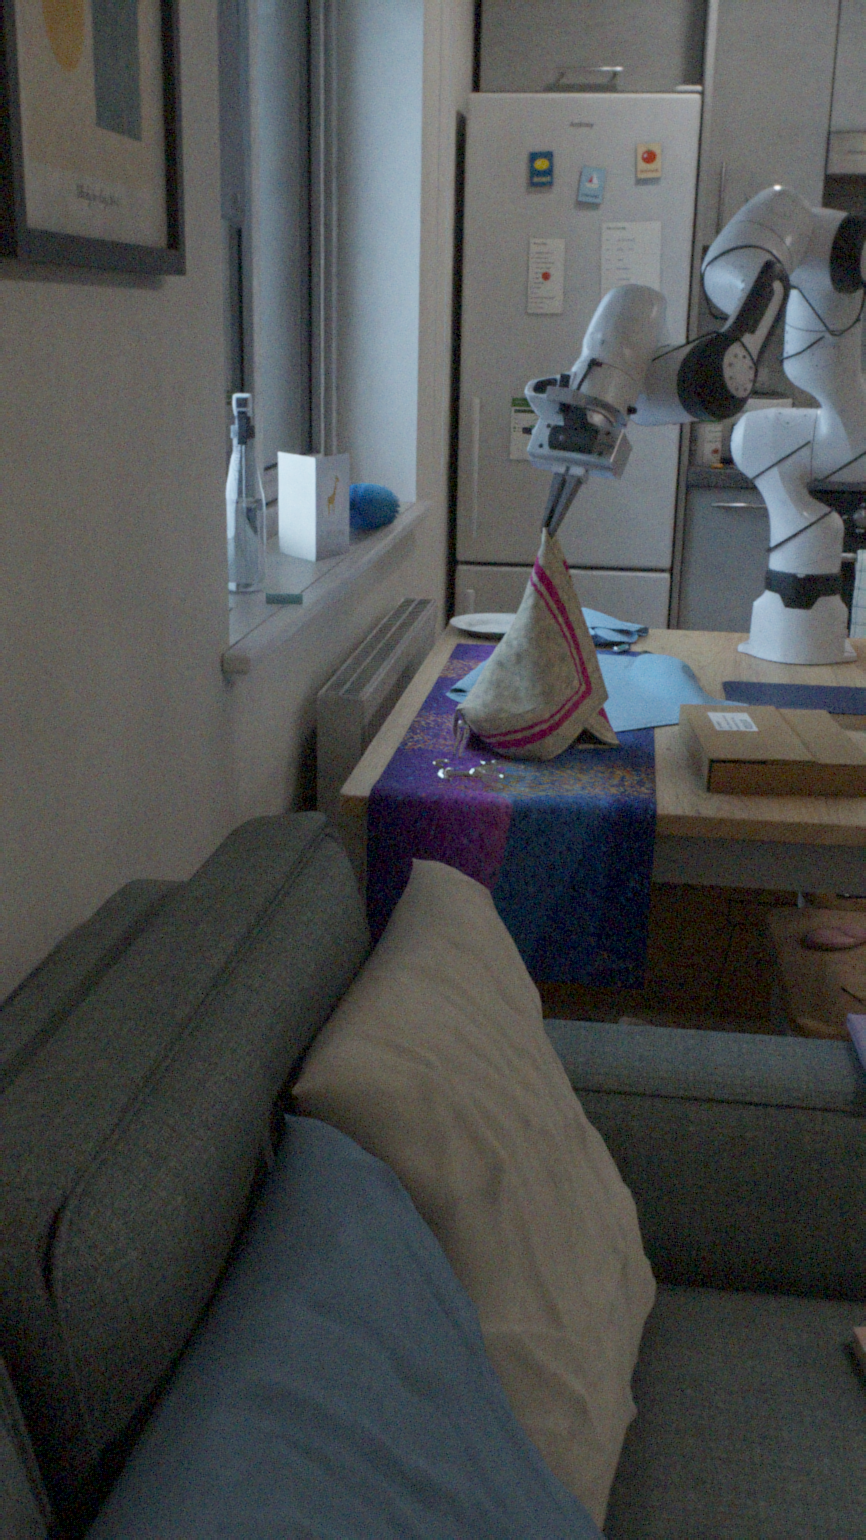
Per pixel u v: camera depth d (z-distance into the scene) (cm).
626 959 168.4
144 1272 73.6
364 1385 70.1
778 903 278.9
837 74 371.8
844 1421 116.3
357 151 309.6
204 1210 79.9
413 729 195.7
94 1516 70.6
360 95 306.5
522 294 365.8
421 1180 92.4
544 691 179.7
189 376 158.9
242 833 120.8
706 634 260.3
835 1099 134.4
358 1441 66.7
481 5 396.7
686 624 390.2
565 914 167.8
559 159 356.1
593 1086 136.4
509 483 379.0
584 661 184.2
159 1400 71.0
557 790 171.1
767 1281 137.3
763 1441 113.6
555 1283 101.1
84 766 134.3
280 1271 74.7
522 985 119.5
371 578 278.0
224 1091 86.6
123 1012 88.5
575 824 165.1
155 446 149.0
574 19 376.1
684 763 183.4
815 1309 131.1
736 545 382.9
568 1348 100.4
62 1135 74.5
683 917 282.1
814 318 219.8
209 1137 82.6
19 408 115.8
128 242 134.4
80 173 122.2
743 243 195.5
